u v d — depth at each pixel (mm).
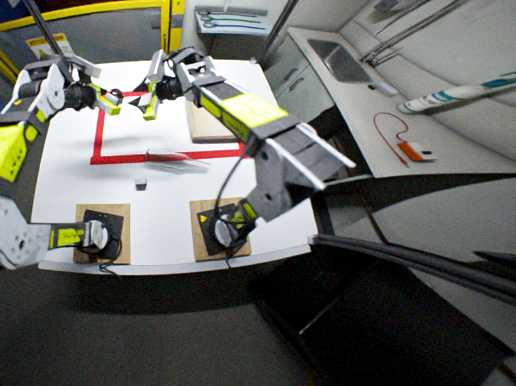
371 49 804
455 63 615
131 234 528
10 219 154
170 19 907
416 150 546
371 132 614
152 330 958
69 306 1016
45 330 939
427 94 652
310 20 915
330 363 550
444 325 607
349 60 854
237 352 883
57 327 950
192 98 318
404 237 738
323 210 1211
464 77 602
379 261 684
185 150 647
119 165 625
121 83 791
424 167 541
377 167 548
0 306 990
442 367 567
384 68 761
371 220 854
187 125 691
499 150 564
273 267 1109
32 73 283
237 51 1205
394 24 731
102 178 606
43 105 239
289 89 1070
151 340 929
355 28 864
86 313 1000
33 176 1437
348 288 644
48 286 1069
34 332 932
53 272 1115
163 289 1082
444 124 625
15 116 198
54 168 622
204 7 878
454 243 643
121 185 595
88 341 920
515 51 555
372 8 796
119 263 479
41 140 1589
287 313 684
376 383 541
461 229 628
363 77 791
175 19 896
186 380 834
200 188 587
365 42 826
